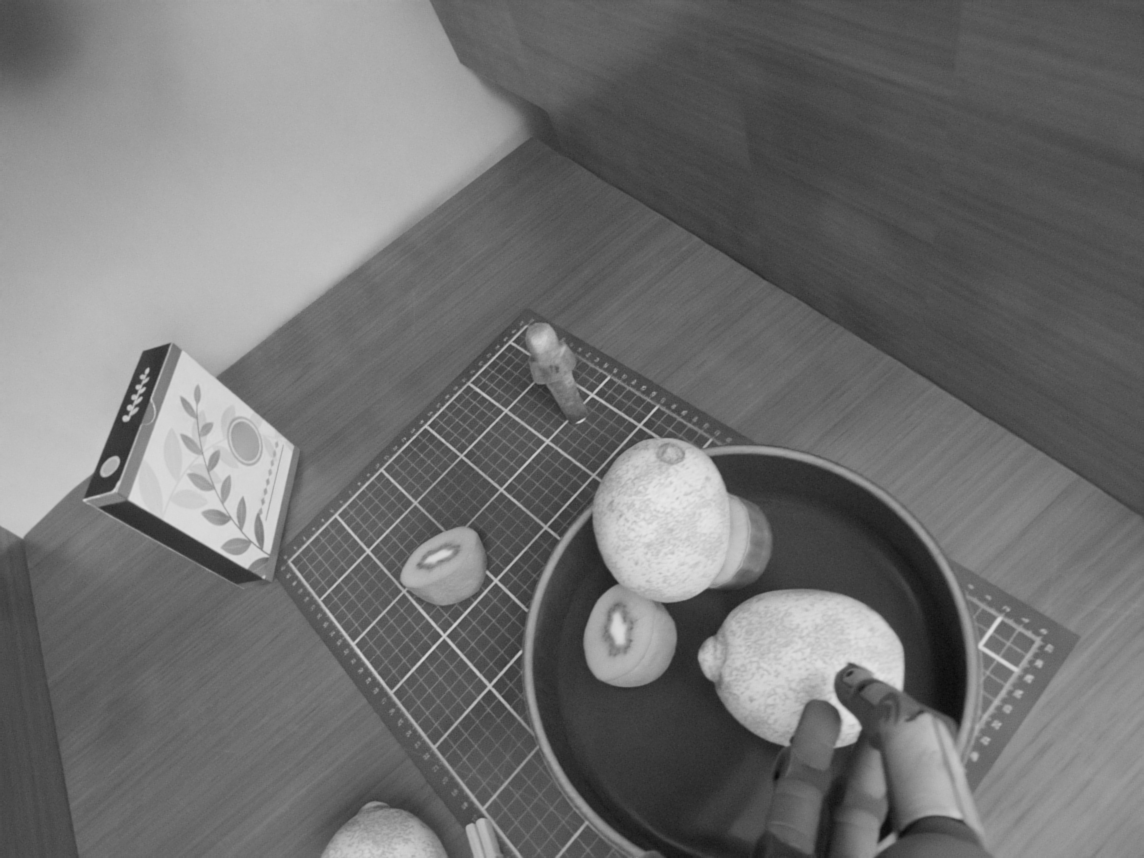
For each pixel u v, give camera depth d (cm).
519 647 46.0
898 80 33.0
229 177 68.0
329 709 48.2
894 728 22.5
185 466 49.2
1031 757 34.7
